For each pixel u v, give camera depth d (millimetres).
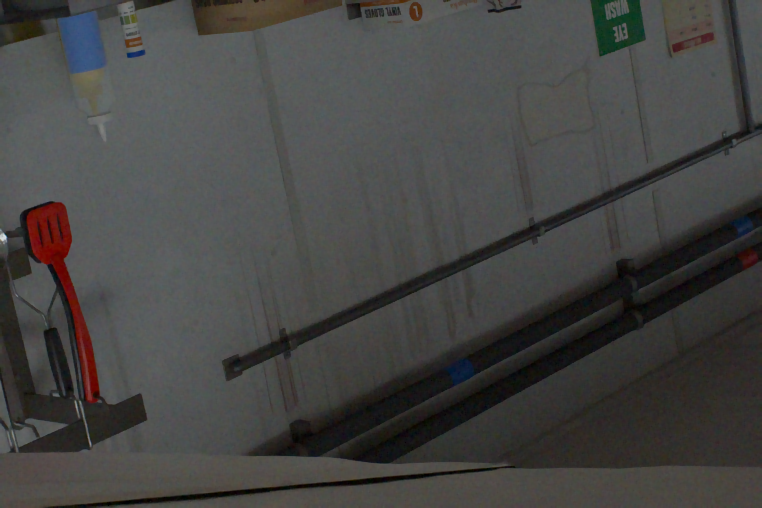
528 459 4262
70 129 3422
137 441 3552
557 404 4453
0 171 3316
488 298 4264
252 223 3745
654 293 4718
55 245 3022
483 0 4224
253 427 3762
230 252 3706
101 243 3479
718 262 4916
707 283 4737
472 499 90
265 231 3771
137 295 3542
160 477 97
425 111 4098
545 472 170
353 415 3875
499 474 155
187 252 3627
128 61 3512
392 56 4019
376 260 4001
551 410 4437
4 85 3317
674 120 4759
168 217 3591
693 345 4845
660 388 4575
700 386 4532
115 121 3494
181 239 3615
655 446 4191
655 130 4703
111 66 3484
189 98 3620
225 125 3687
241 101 3716
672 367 4716
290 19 3539
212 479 95
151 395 3573
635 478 125
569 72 4451
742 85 4944
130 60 3516
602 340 4434
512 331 4328
